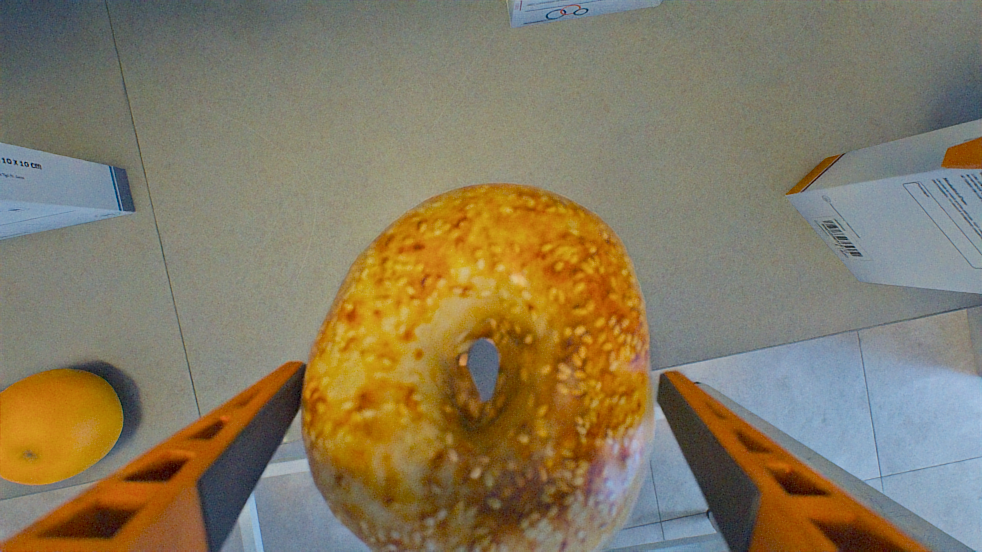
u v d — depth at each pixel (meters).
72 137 0.349
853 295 0.367
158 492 0.076
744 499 0.085
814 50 0.358
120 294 0.355
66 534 0.071
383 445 0.105
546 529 0.102
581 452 0.107
